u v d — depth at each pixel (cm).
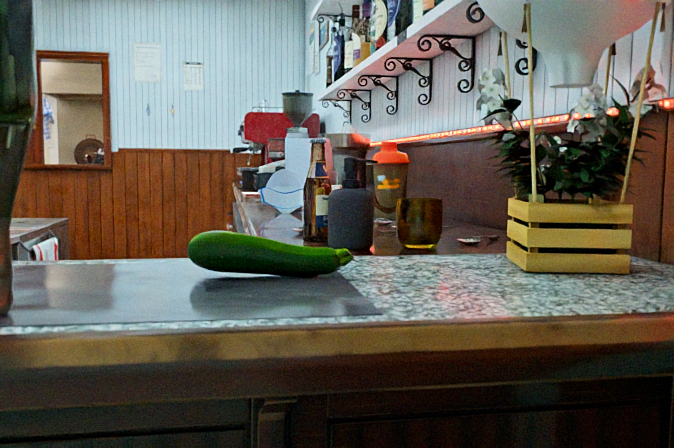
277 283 72.7
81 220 484.7
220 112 494.7
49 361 48.6
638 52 97.4
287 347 51.9
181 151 492.0
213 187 499.3
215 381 50.9
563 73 83.2
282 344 52.0
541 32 81.7
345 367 52.4
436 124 190.8
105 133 477.0
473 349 54.3
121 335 50.6
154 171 490.5
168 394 50.7
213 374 50.6
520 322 56.4
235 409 74.0
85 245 486.9
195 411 73.2
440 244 115.4
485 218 150.2
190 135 492.5
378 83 230.7
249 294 66.4
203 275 77.5
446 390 78.3
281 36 497.2
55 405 49.5
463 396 78.8
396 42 174.2
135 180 488.7
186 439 74.1
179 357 50.3
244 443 75.4
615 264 81.0
